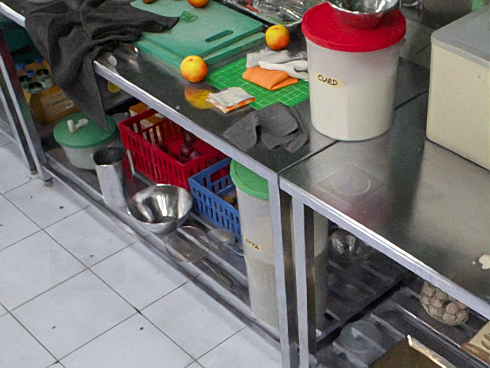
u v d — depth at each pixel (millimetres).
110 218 2826
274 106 1931
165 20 2233
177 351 2528
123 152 2774
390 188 1737
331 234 2614
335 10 1666
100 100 2255
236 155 1857
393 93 1845
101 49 2185
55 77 2251
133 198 2721
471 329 2429
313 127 1911
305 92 2026
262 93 2020
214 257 2858
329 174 1772
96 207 2871
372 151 1840
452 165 1803
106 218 3012
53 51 2228
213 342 2558
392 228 1637
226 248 2662
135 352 2523
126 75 2082
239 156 1849
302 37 2252
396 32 1702
